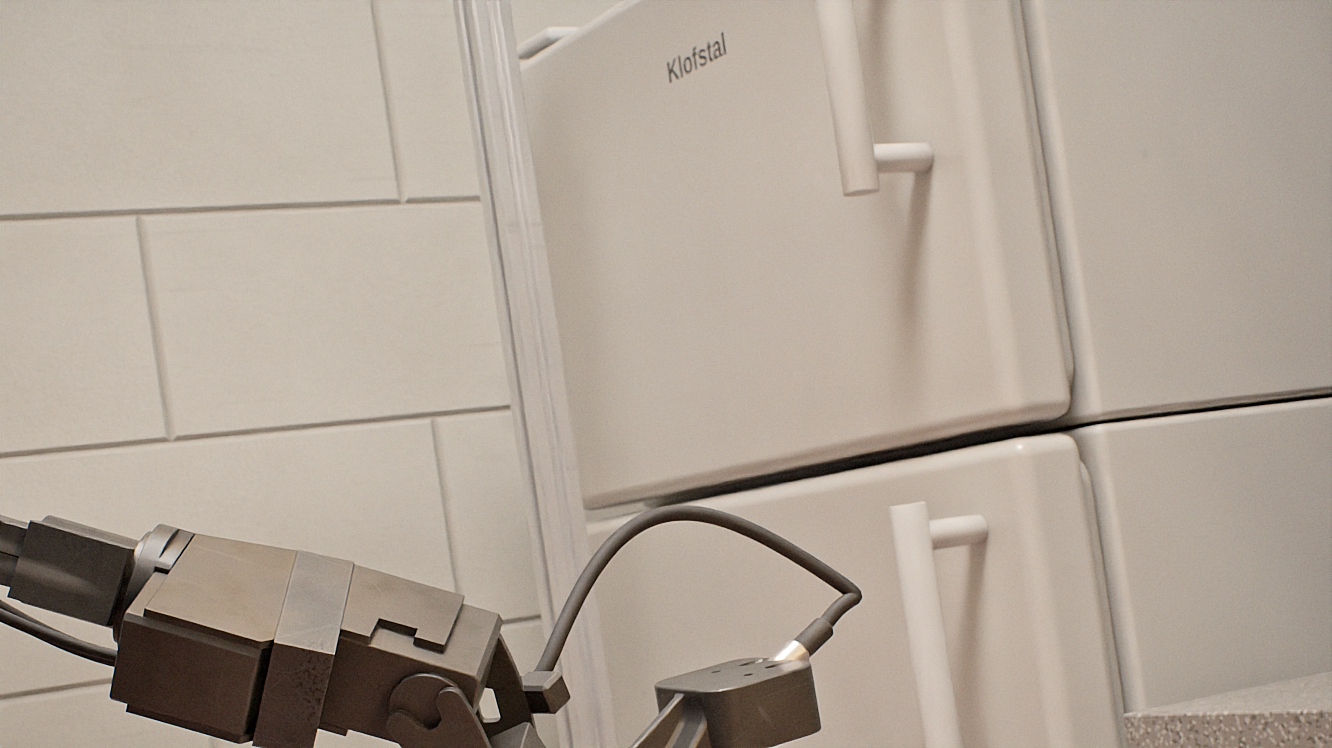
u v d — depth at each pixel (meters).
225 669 0.690
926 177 1.318
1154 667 1.315
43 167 1.868
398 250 2.026
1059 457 1.292
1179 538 1.334
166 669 0.693
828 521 1.448
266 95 1.974
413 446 2.018
